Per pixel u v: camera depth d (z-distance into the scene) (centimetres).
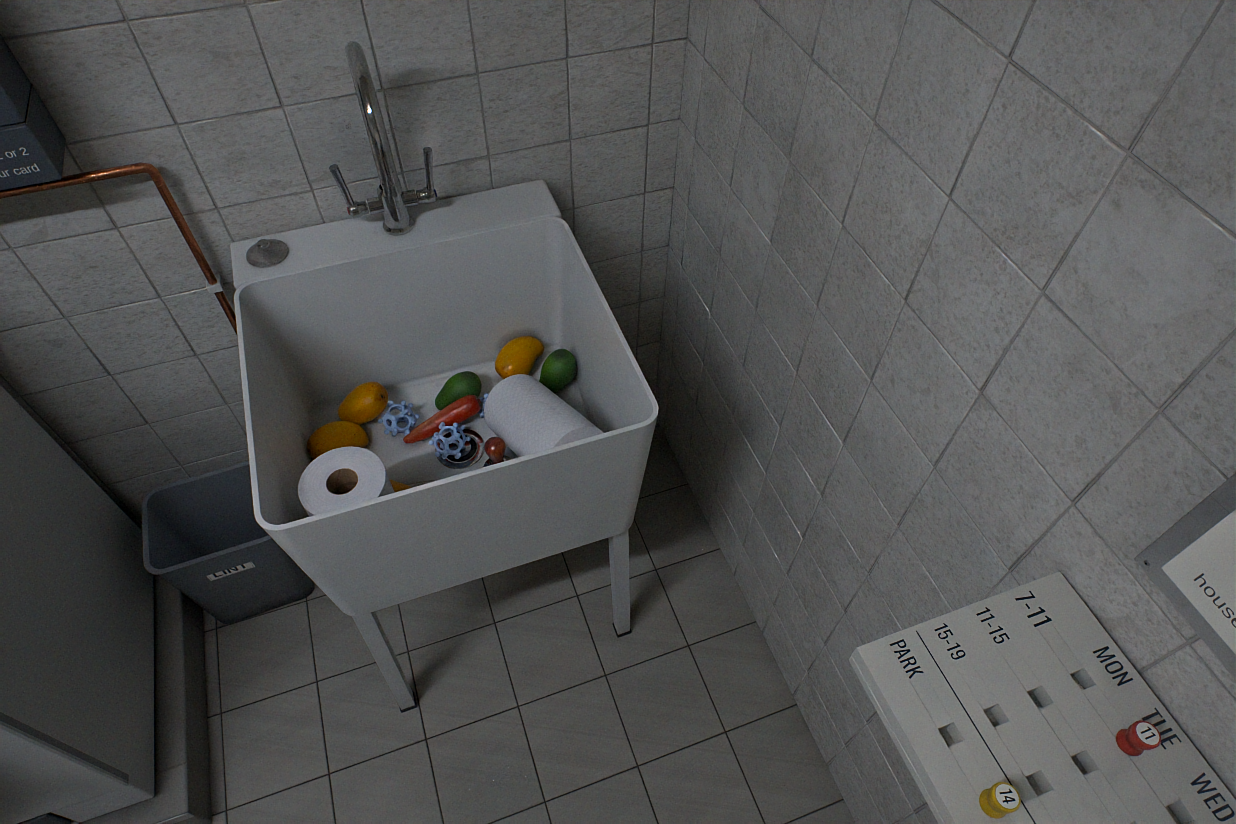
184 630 167.6
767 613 173.3
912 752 70.7
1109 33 61.1
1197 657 68.9
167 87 111.4
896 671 74.7
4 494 124.3
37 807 131.1
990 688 73.8
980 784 68.7
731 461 169.1
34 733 115.0
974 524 94.2
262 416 115.4
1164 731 71.6
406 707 167.7
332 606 183.0
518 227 136.1
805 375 125.4
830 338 114.8
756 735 166.8
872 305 102.2
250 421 108.9
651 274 175.4
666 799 158.9
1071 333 72.5
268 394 122.9
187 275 135.3
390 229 133.1
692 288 163.6
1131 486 70.6
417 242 132.4
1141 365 66.3
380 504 102.0
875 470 112.6
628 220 160.8
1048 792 68.3
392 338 144.2
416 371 152.1
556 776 161.2
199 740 159.5
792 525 146.7
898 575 114.3
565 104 135.4
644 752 164.3
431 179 129.7
